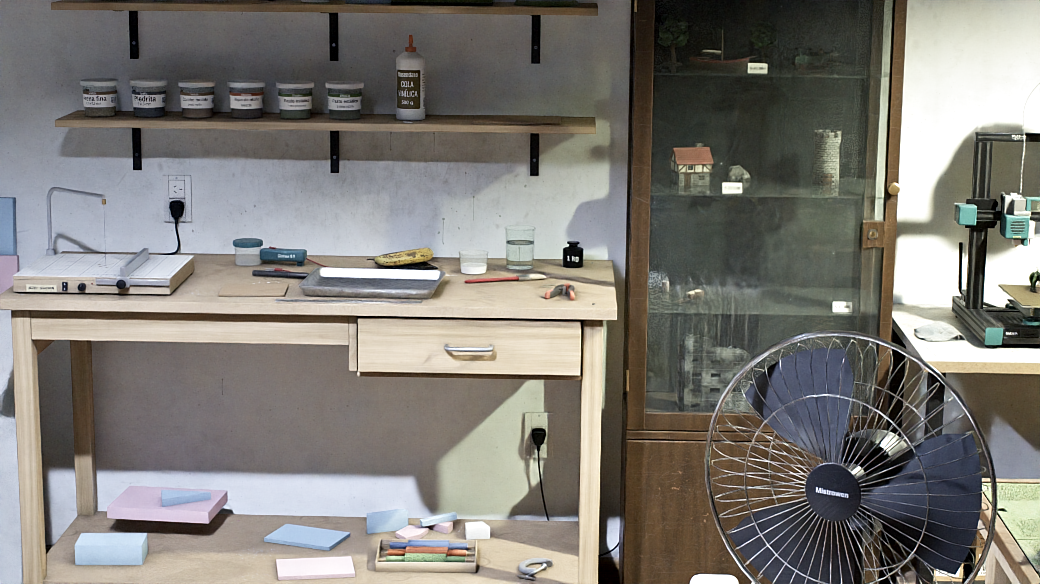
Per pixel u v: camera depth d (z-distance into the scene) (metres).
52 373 4.975
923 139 4.785
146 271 4.434
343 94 4.645
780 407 2.571
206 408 4.981
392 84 4.798
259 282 4.532
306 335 4.349
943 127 4.778
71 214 4.889
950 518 2.505
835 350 2.541
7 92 4.832
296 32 4.780
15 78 4.824
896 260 4.848
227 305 4.308
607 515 5.005
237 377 4.961
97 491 5.035
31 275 4.374
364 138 4.828
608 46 4.763
